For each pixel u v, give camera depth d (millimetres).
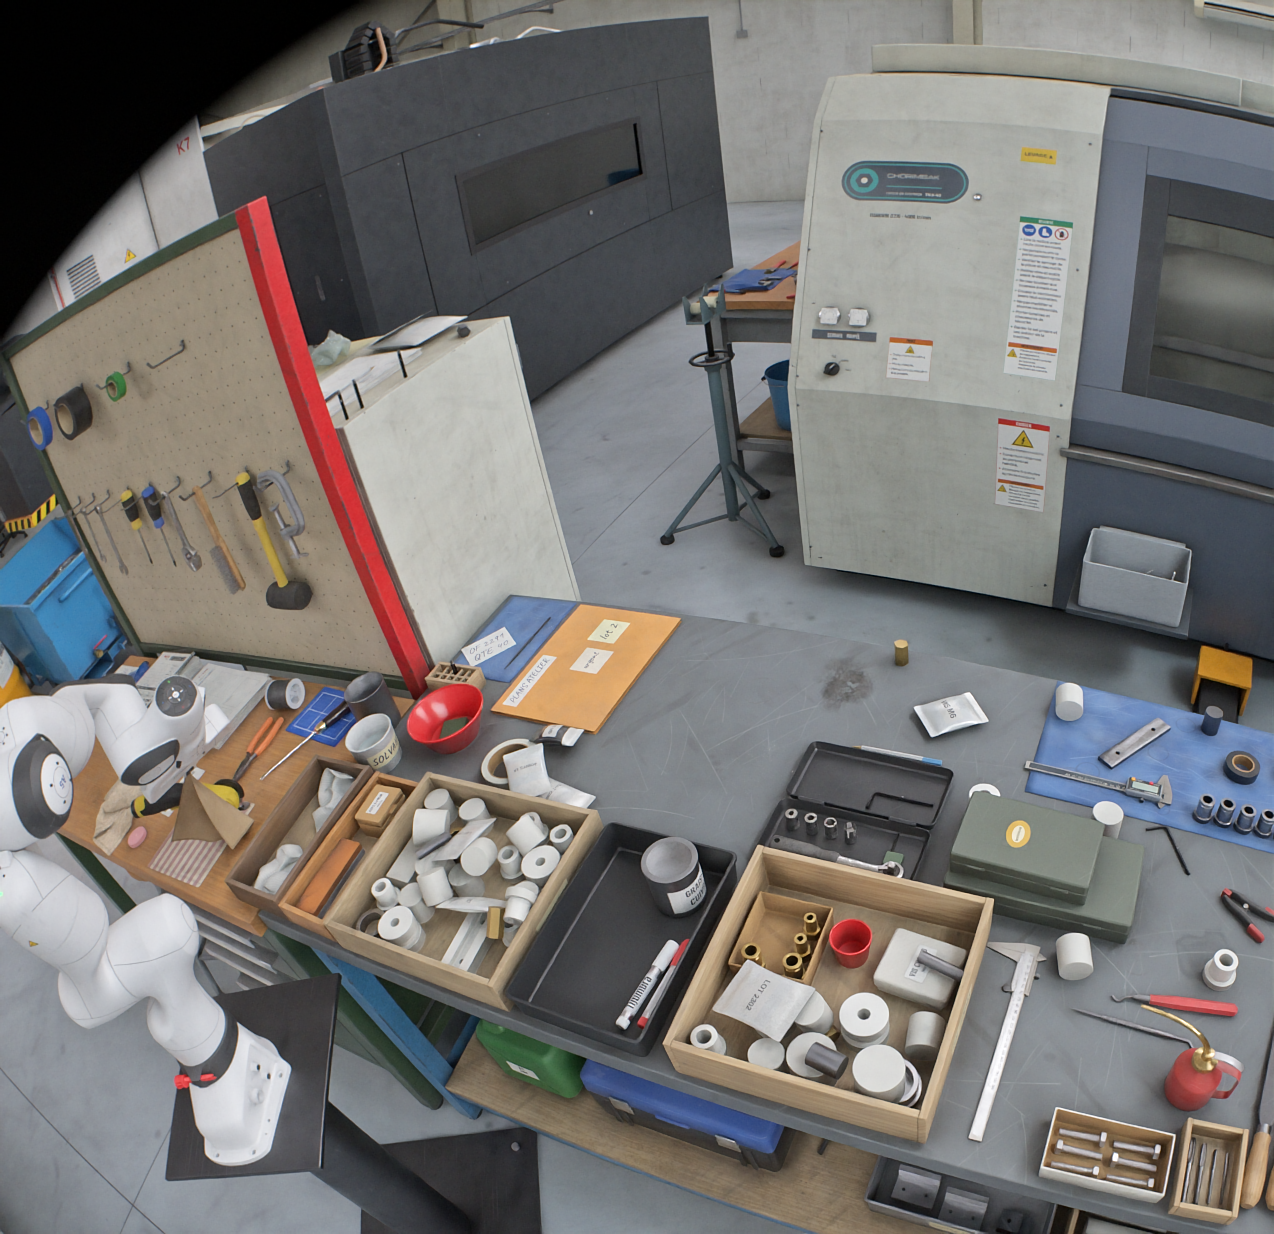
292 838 1423
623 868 1350
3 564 4883
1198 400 2191
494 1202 1901
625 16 6015
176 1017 995
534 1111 1834
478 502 1614
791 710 1535
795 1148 1779
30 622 2617
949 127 1923
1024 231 2052
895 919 1277
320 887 1321
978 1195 1667
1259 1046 1143
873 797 1404
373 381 1309
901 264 2203
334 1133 1367
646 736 1516
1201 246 2507
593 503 3654
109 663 3096
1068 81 1978
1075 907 1229
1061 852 1233
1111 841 1292
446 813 1331
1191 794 1397
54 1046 2137
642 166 4288
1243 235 2408
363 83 2215
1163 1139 1057
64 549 3189
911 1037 1128
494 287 3699
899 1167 1707
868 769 1443
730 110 6973
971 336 2268
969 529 2733
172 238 2662
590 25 6127
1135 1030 1168
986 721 1482
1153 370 2647
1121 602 2501
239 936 1447
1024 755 1456
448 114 2763
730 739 1501
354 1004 1680
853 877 1240
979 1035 1175
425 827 1311
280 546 1420
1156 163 1842
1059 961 1200
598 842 1316
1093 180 1908
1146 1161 1059
